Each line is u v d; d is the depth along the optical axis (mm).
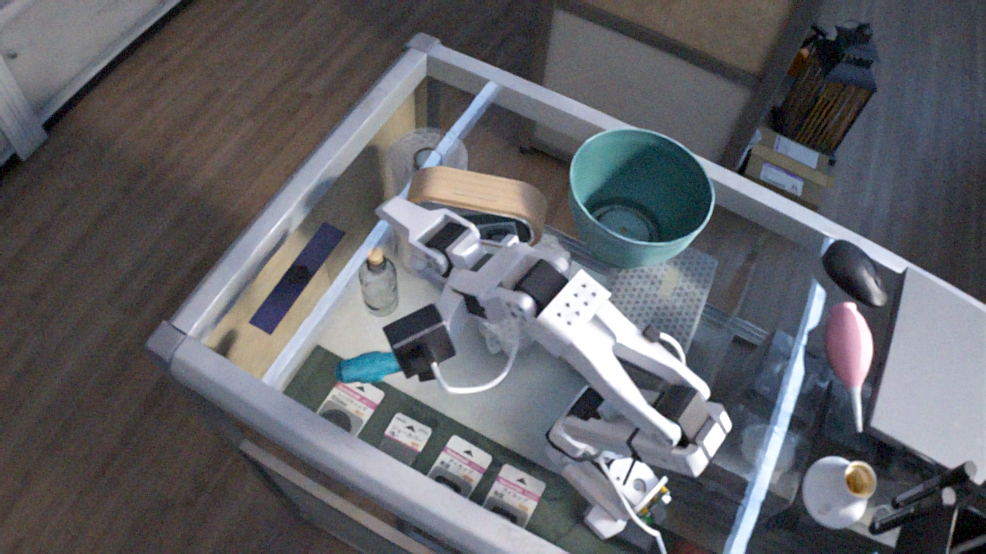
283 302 755
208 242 1859
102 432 1565
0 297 1725
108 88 2142
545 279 486
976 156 2262
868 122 2286
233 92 2150
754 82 1473
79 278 1774
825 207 2064
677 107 1656
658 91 1648
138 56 2225
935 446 685
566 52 1696
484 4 2438
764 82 1454
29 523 1429
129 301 1751
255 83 2175
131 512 1475
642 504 589
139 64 2204
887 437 699
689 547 919
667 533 955
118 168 1972
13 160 1944
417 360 500
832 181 1902
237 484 1534
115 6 2058
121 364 1659
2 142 1861
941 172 2197
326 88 2177
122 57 2197
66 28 1912
